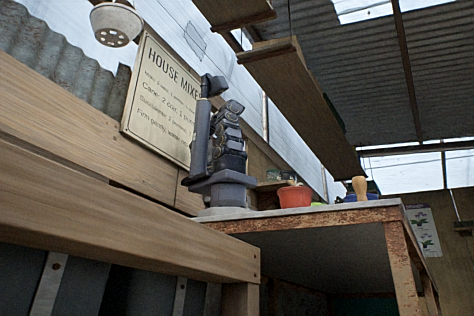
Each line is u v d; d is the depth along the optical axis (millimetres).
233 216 996
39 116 1027
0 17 1133
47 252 486
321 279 2166
